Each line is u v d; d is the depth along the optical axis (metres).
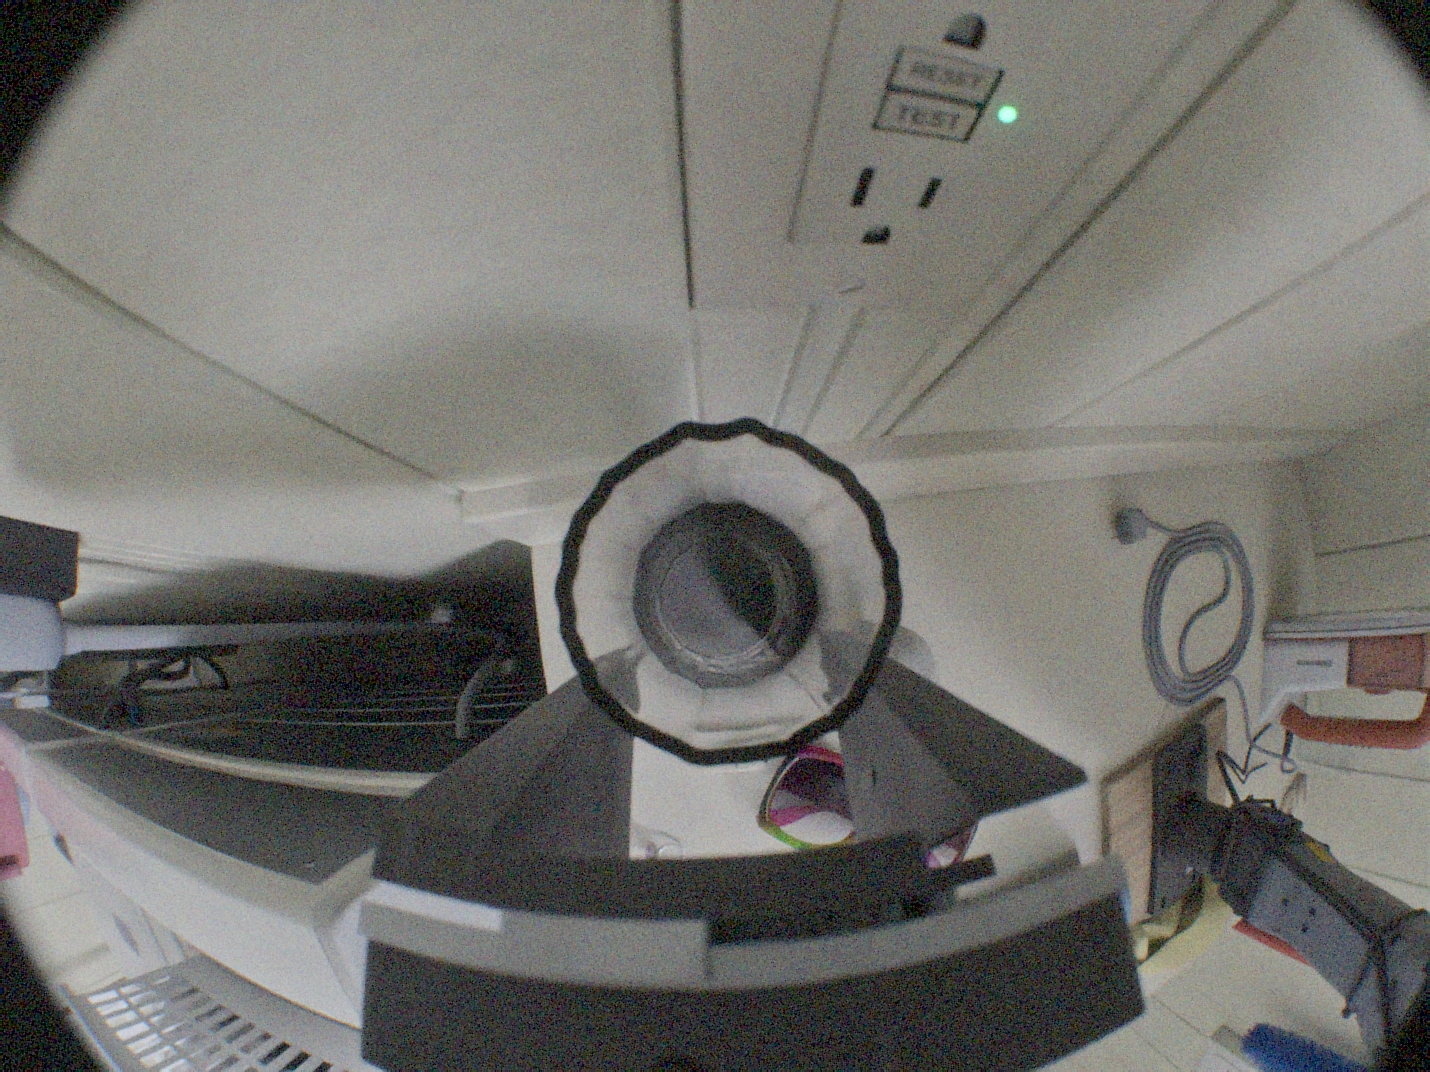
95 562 0.116
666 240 0.075
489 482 0.190
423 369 0.096
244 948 0.089
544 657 0.278
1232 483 0.335
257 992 0.186
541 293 0.082
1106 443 0.224
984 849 0.278
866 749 0.099
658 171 0.059
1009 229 0.074
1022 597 0.302
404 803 0.051
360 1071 0.156
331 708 0.568
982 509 0.308
